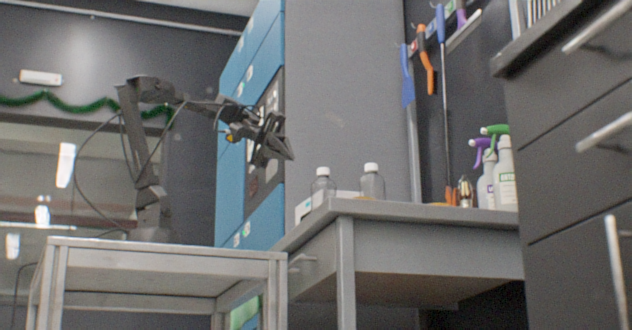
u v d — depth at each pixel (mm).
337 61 2805
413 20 2890
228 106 2149
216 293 2084
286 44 2761
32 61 4689
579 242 1069
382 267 1791
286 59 2741
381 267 1790
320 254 1873
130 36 4945
